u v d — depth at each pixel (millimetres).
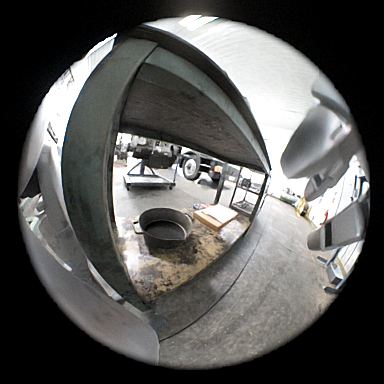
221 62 1597
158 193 1925
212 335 131
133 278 257
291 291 275
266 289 392
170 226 670
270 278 486
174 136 614
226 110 148
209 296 396
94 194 66
